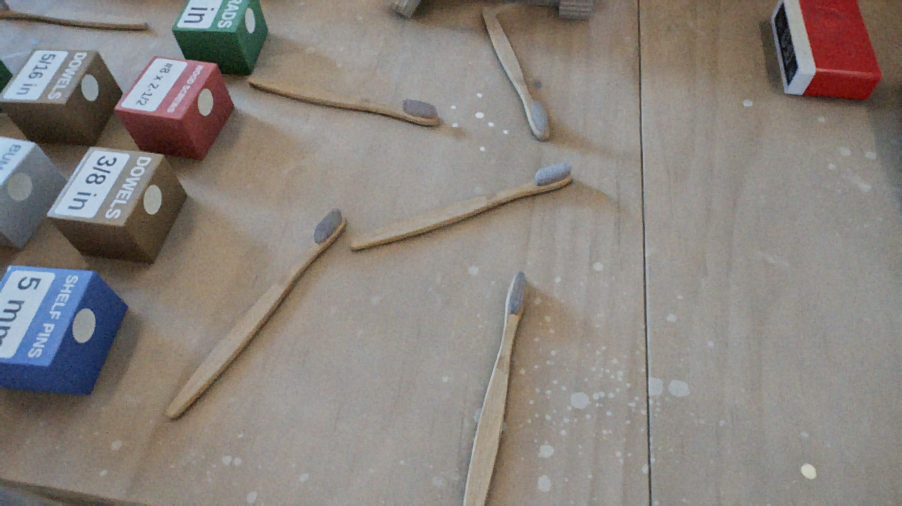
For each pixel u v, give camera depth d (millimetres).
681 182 459
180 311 409
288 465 350
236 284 420
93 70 490
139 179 415
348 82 532
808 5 531
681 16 570
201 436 361
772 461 344
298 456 353
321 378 379
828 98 504
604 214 444
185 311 409
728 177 460
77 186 413
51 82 473
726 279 411
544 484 340
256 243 438
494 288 412
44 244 443
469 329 395
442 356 385
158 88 466
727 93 511
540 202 452
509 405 366
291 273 416
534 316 399
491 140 488
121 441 361
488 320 399
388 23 577
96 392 378
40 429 366
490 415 357
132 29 583
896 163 463
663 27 562
